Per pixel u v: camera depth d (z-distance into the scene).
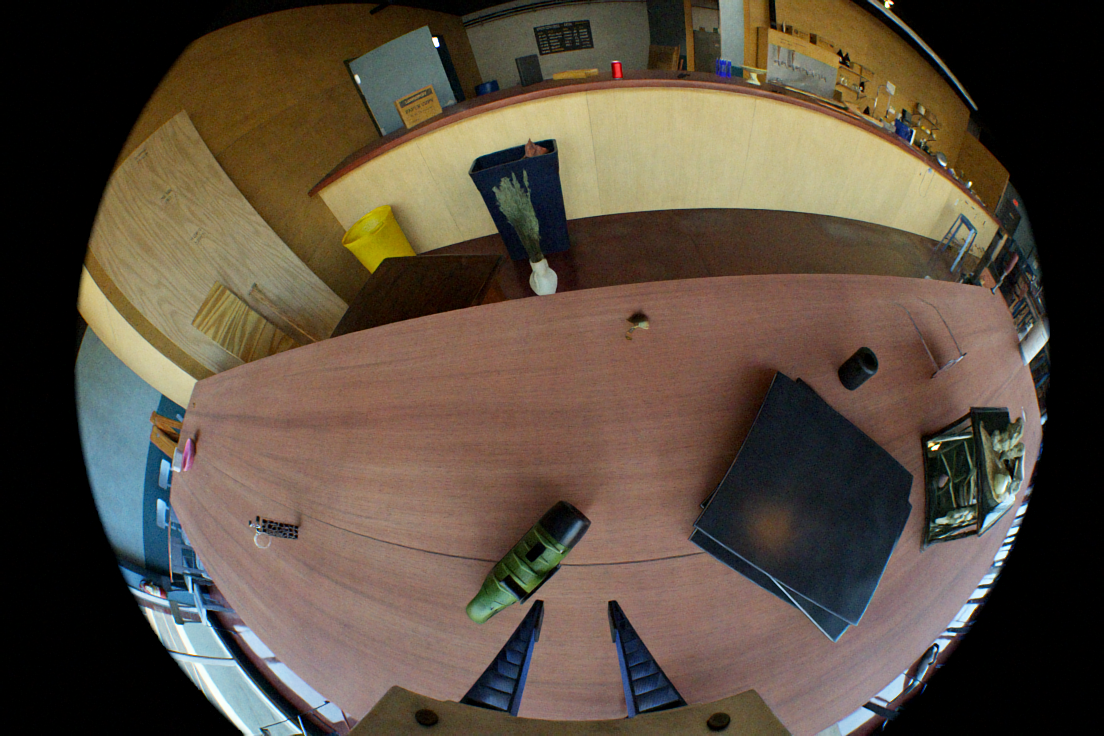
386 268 1.098
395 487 0.274
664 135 1.556
